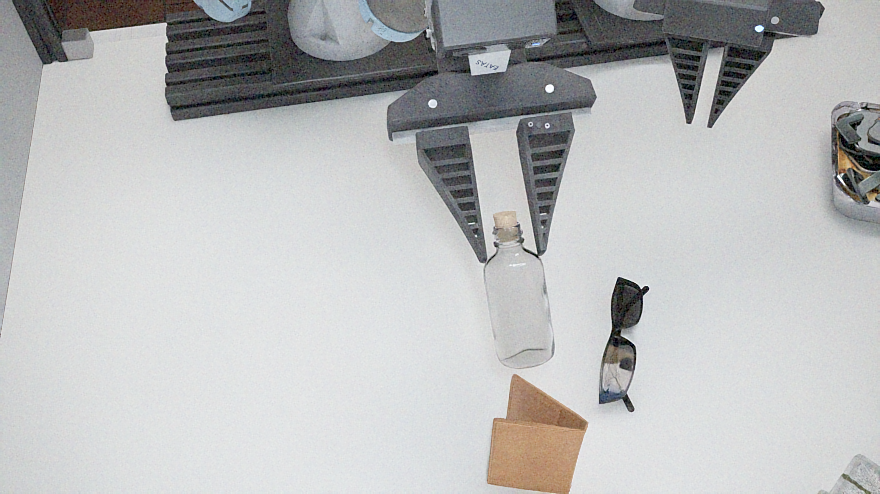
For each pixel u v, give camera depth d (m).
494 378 0.744
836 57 1.011
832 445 0.701
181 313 0.790
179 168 0.908
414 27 0.660
